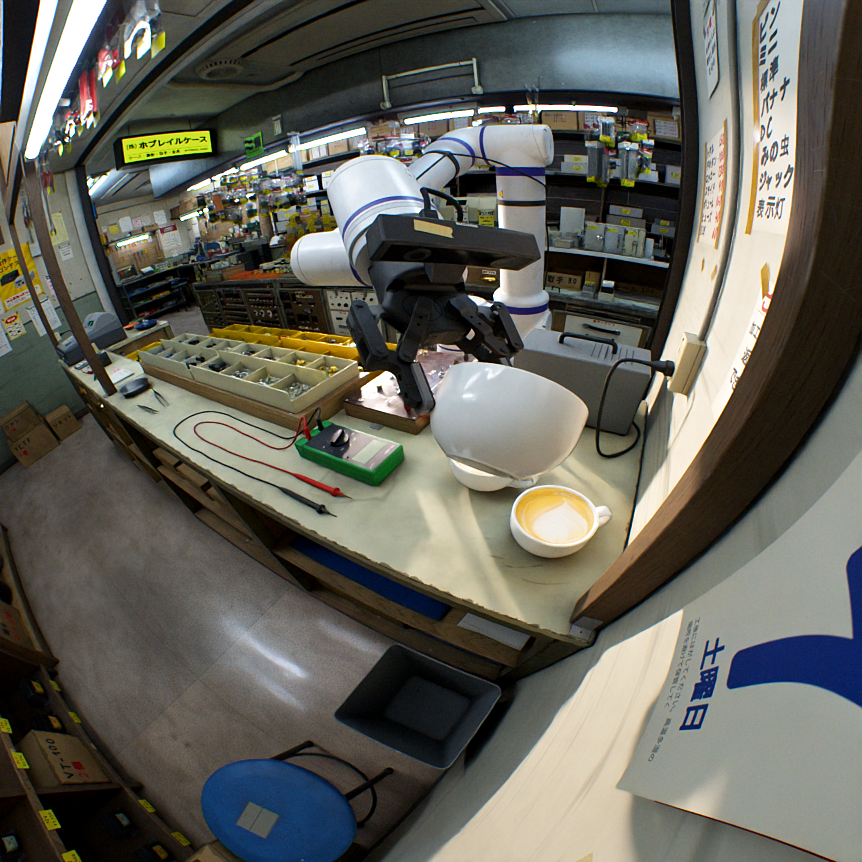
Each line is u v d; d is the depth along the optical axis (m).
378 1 0.506
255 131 1.661
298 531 0.542
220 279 2.759
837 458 0.087
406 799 0.503
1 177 0.592
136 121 1.194
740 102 0.136
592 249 1.506
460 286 0.290
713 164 0.298
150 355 0.907
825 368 0.091
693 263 0.482
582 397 0.614
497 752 0.345
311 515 0.509
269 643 0.949
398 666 0.725
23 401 1.774
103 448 1.897
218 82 1.062
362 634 0.989
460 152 0.583
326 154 2.716
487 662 0.837
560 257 1.789
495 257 0.231
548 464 0.218
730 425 0.143
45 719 0.394
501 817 0.143
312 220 2.751
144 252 4.436
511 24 0.674
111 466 1.736
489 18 0.645
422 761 0.405
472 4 0.533
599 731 0.160
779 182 0.127
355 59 1.068
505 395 0.203
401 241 0.193
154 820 0.263
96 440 1.983
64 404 2.107
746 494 0.147
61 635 0.810
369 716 0.649
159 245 4.583
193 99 1.195
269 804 0.280
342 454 0.566
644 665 0.179
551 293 1.611
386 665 0.645
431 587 0.404
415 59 0.996
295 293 2.413
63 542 1.228
